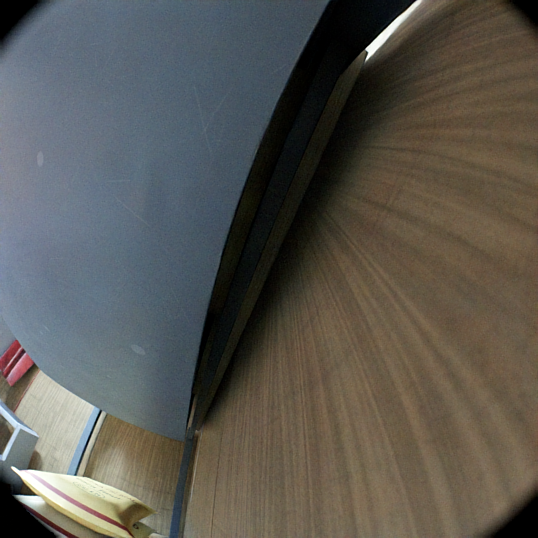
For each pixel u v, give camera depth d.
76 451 0.347
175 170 0.077
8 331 0.451
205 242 0.094
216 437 0.306
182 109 0.064
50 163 0.064
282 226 0.263
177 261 0.099
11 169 0.057
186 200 0.084
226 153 0.074
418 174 0.070
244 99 0.063
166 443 0.686
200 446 0.559
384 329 0.067
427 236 0.059
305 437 0.079
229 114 0.066
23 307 0.133
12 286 0.115
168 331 0.127
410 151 0.077
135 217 0.086
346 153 0.163
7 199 0.067
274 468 0.086
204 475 0.288
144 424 0.316
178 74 0.055
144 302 0.114
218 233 0.092
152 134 0.068
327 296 0.121
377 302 0.076
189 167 0.076
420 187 0.067
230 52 0.052
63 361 0.191
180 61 0.052
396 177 0.085
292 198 0.245
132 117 0.062
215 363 0.307
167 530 0.259
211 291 0.108
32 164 0.061
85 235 0.089
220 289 0.313
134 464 0.500
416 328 0.053
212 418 0.457
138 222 0.088
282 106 0.190
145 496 0.378
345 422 0.062
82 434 0.438
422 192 0.066
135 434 0.643
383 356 0.062
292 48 0.052
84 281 0.106
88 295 0.113
